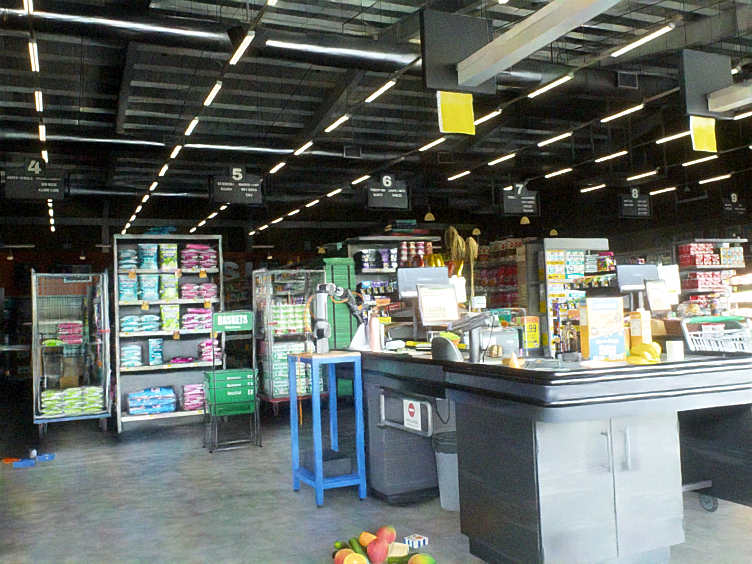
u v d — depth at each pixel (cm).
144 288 744.2
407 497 415.6
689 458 326.4
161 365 744.5
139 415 734.2
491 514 299.6
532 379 256.2
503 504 291.2
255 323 860.5
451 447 388.1
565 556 272.5
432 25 404.1
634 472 288.8
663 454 295.7
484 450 303.6
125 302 733.6
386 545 309.8
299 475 436.6
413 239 871.2
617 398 255.7
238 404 605.5
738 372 276.4
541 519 269.0
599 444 282.3
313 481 415.8
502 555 297.9
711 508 366.3
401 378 367.5
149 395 739.1
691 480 325.6
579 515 276.3
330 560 320.1
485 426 302.5
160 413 743.4
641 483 289.9
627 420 288.9
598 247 995.3
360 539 328.3
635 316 334.5
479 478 307.7
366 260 849.6
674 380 265.8
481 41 417.1
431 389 340.6
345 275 849.6
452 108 414.0
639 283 592.5
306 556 326.8
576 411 251.3
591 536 278.1
